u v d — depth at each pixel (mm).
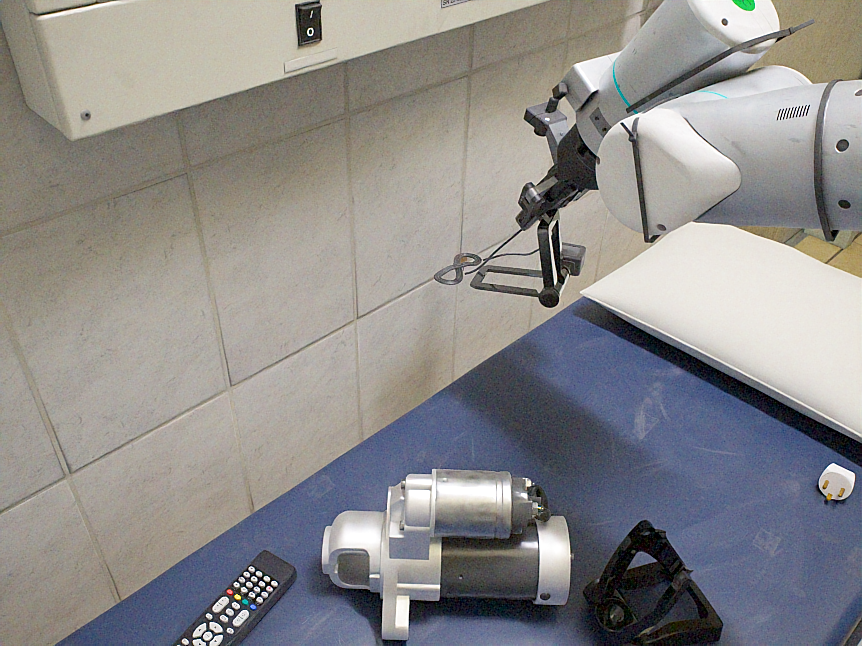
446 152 1042
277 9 662
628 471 1002
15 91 626
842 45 2398
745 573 887
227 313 899
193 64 631
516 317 1394
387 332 1138
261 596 825
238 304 905
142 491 936
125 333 811
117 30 576
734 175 568
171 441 931
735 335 1098
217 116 768
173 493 976
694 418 1081
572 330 1227
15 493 807
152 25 593
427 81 954
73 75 569
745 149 558
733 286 1153
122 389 843
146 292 806
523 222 958
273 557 862
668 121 599
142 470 920
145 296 807
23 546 847
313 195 908
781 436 1057
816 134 515
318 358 1054
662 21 692
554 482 985
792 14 2026
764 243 1260
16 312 715
